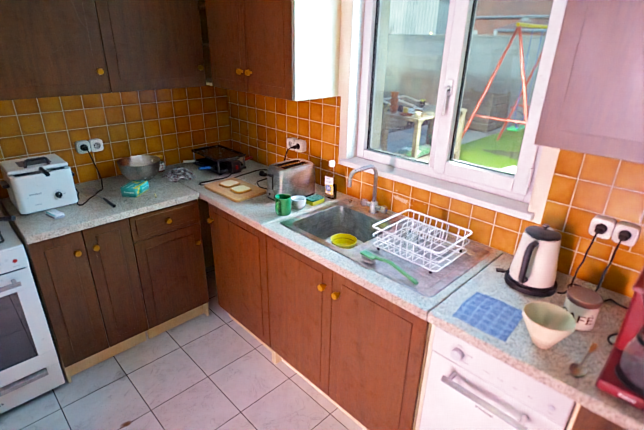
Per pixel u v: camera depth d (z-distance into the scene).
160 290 2.378
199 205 3.071
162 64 2.264
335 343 1.821
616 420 1.015
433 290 1.475
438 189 1.884
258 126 2.798
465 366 1.334
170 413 2.021
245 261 2.209
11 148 2.162
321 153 2.417
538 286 1.449
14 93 1.847
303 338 1.996
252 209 2.134
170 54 2.279
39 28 1.837
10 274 1.786
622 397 1.025
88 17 1.959
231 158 2.615
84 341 2.146
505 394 1.257
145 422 1.971
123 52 2.108
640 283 0.952
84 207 2.114
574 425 1.118
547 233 1.426
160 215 2.237
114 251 2.115
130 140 2.582
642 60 1.012
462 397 1.384
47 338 1.979
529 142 1.631
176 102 2.718
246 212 2.097
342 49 2.104
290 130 2.565
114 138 2.511
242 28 2.120
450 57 1.769
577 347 1.218
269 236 1.975
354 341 1.712
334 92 2.178
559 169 1.514
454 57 1.757
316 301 1.832
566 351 1.202
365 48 2.101
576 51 1.106
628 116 1.062
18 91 1.855
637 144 1.068
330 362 1.890
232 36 2.193
